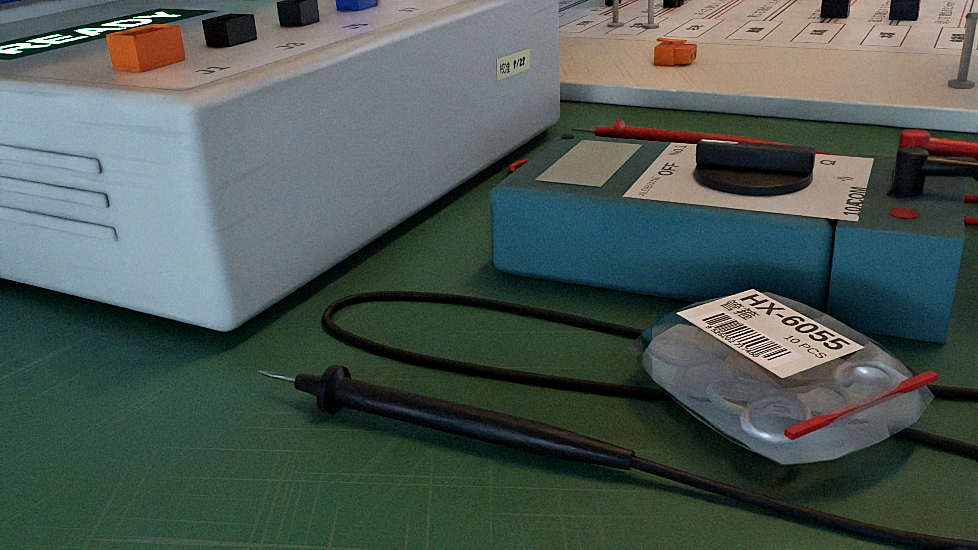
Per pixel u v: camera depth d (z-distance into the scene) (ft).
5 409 1.069
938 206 1.137
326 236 1.301
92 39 1.420
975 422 0.954
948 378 1.033
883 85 2.039
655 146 1.417
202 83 1.098
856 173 1.259
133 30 1.207
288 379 1.049
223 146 1.094
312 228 1.270
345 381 1.013
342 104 1.286
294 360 1.141
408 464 0.935
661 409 1.004
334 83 1.263
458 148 1.599
